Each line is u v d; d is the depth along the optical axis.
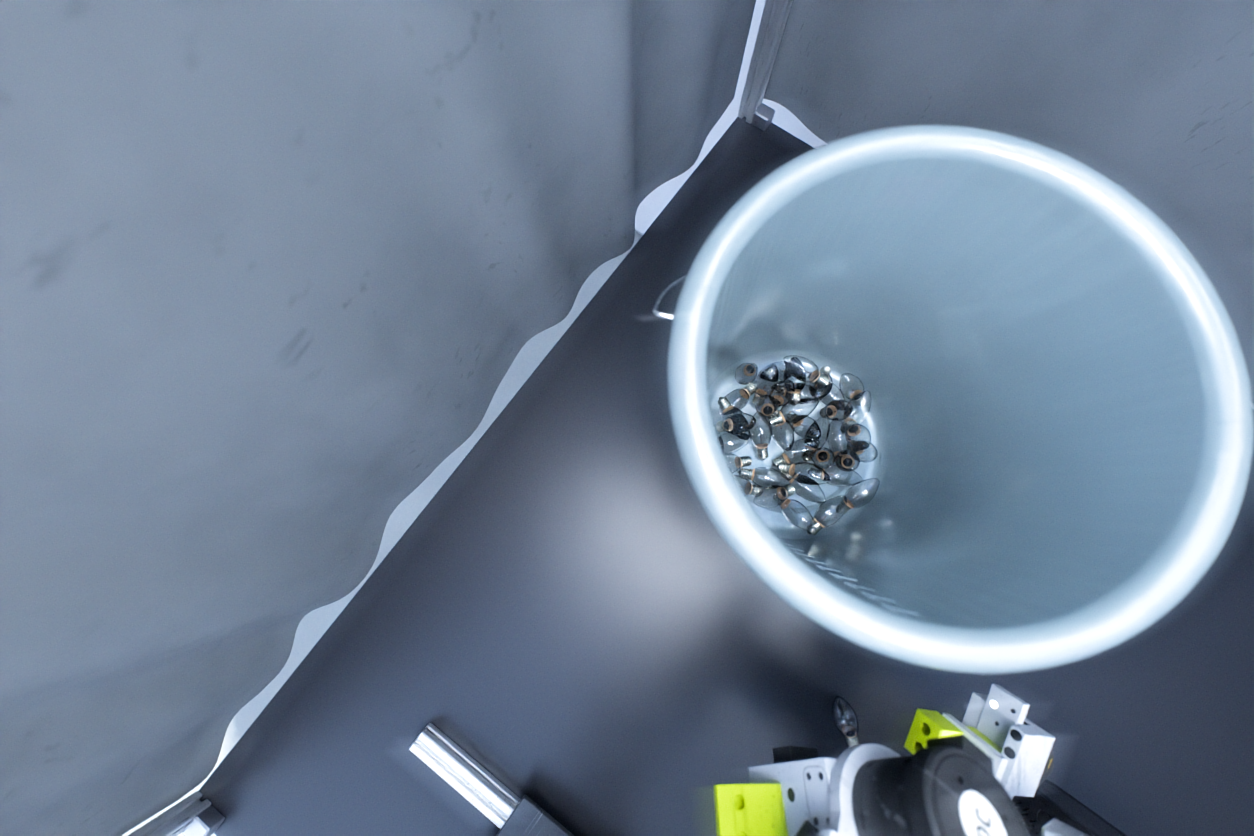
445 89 0.225
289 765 0.443
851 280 0.364
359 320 0.267
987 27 0.381
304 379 0.256
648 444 0.491
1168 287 0.234
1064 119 0.394
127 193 0.148
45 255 0.140
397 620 0.464
